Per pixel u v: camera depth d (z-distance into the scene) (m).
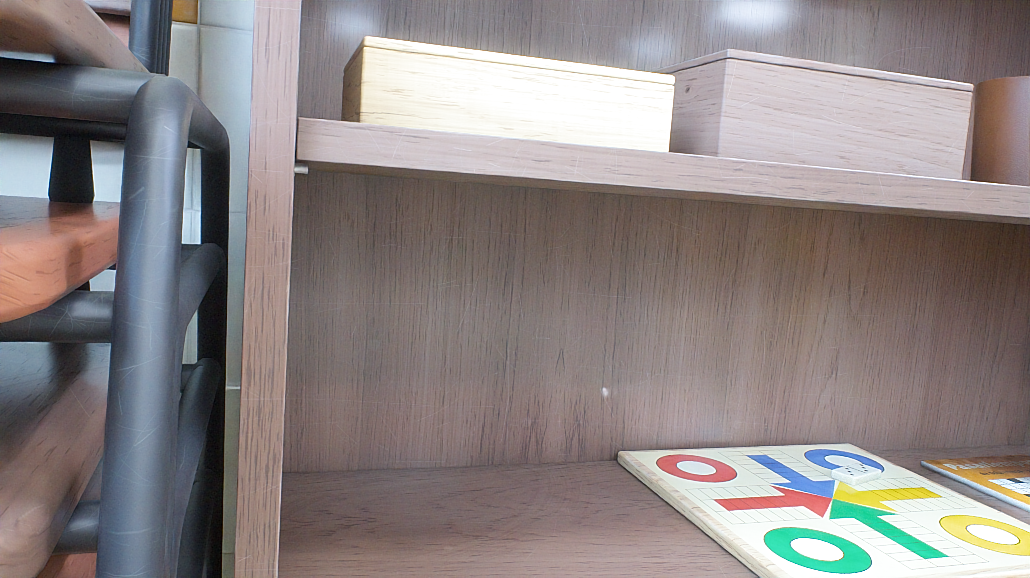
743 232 0.773
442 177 0.538
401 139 0.375
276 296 0.355
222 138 0.437
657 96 0.471
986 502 0.715
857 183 0.457
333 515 0.587
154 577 0.220
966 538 0.597
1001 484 0.751
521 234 0.705
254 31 0.339
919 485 0.712
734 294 0.779
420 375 0.692
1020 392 0.911
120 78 0.252
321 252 0.654
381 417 0.686
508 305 0.709
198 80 0.631
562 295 0.724
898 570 0.534
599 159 0.407
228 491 0.676
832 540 0.576
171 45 0.621
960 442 0.892
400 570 0.510
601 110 0.462
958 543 0.587
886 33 0.795
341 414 0.675
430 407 0.699
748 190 0.436
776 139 0.501
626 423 0.760
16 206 0.364
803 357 0.813
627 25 0.711
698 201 0.754
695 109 0.518
